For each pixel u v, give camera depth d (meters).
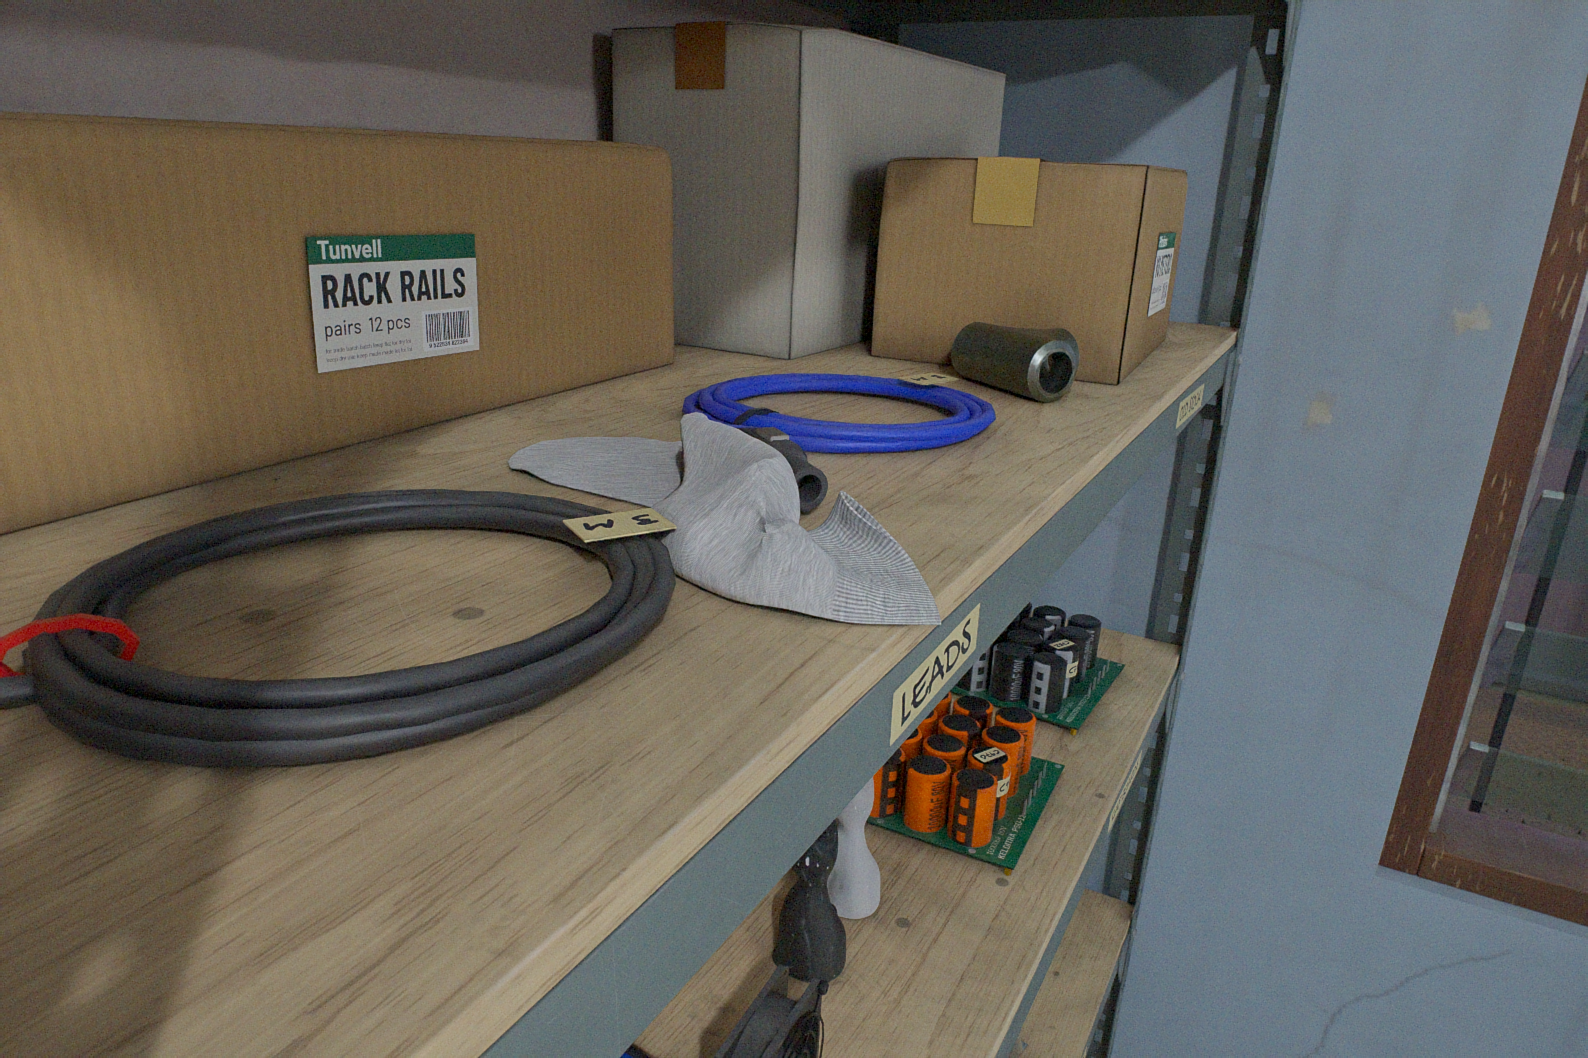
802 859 0.671
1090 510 0.583
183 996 0.185
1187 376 0.820
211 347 0.457
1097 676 1.123
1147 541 1.253
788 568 0.356
